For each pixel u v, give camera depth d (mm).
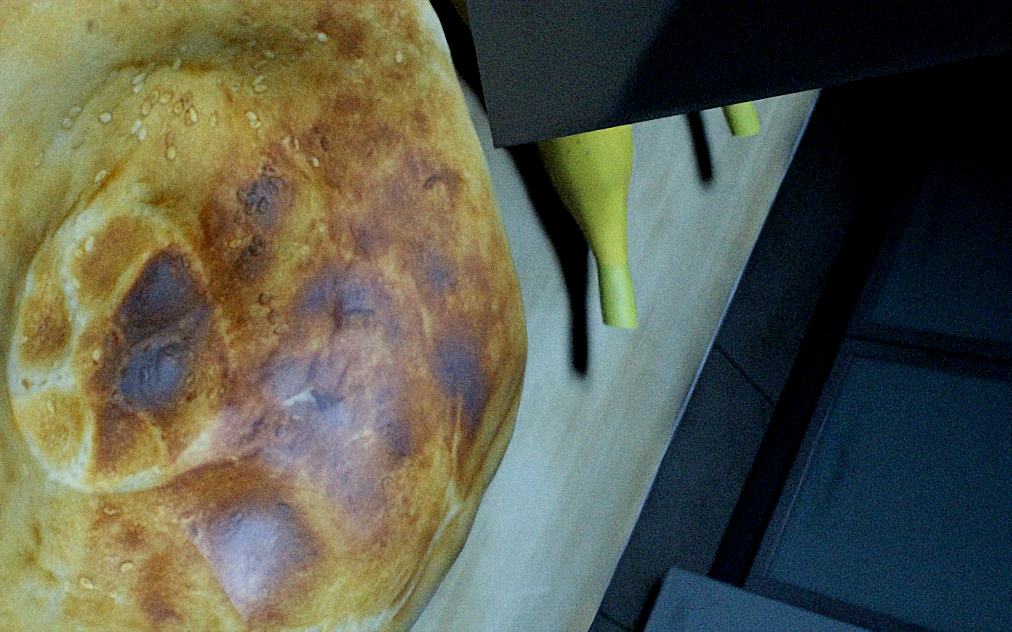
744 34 72
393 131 330
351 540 323
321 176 323
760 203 510
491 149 401
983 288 1823
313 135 319
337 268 331
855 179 2050
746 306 1882
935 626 1640
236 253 312
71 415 294
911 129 2077
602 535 468
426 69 331
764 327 1924
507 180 408
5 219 259
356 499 326
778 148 513
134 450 308
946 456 1738
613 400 461
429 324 340
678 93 77
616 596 1758
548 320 431
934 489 1725
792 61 79
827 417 1862
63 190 275
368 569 325
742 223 503
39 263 277
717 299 498
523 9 86
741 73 77
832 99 1969
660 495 1797
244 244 312
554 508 447
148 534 300
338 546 320
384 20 314
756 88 81
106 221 290
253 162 309
